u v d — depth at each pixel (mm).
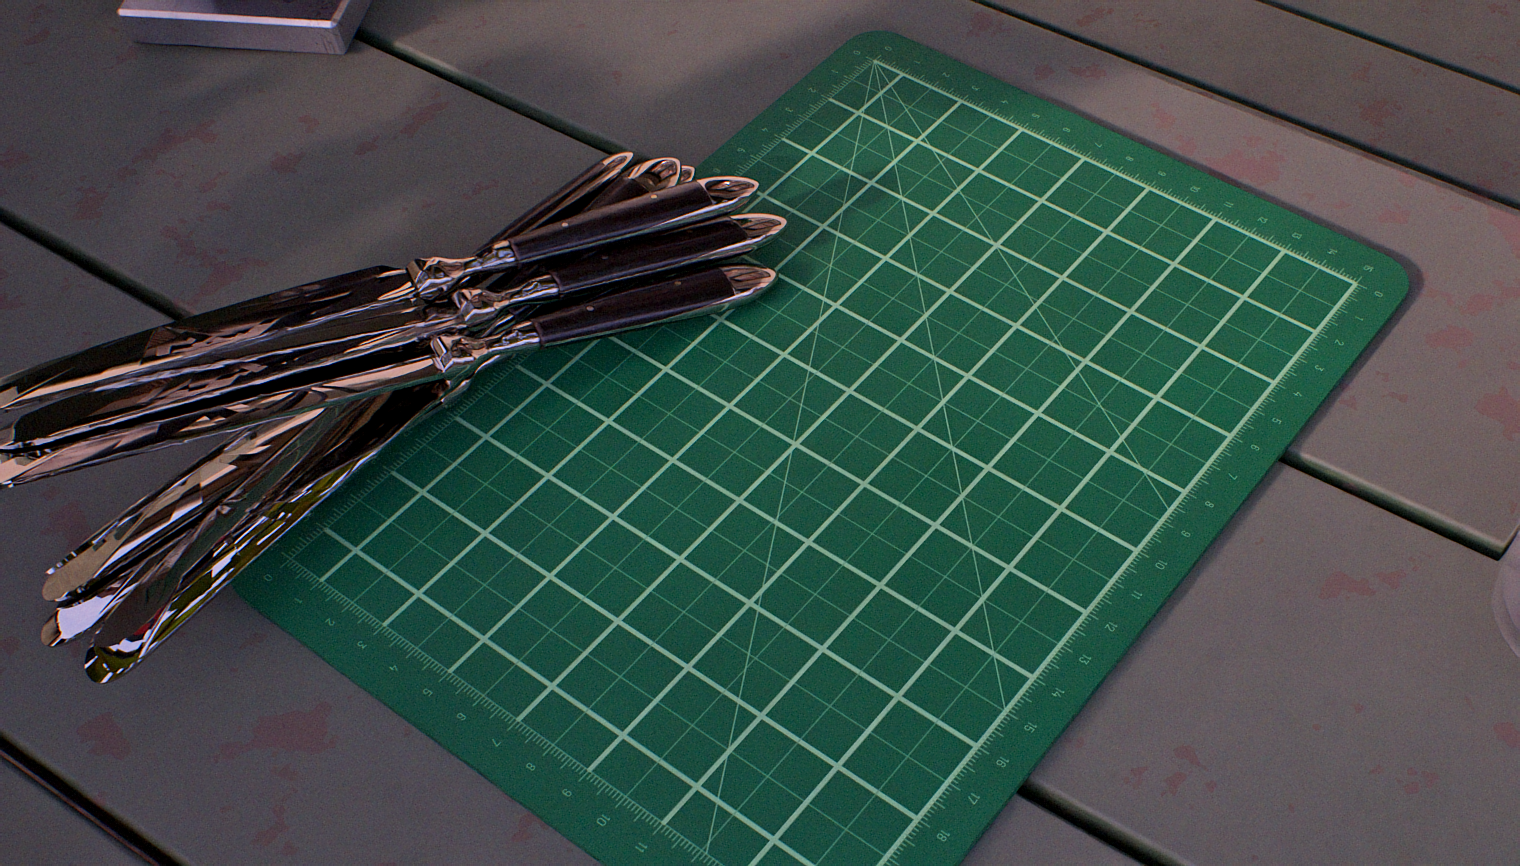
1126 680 439
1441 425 488
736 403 494
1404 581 456
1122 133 565
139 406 435
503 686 437
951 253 529
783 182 549
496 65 592
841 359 503
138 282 534
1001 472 477
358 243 541
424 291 475
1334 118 1039
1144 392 493
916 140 561
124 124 577
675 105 578
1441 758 424
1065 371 499
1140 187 545
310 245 541
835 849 408
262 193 556
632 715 432
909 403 492
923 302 516
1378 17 1096
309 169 562
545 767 423
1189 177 548
